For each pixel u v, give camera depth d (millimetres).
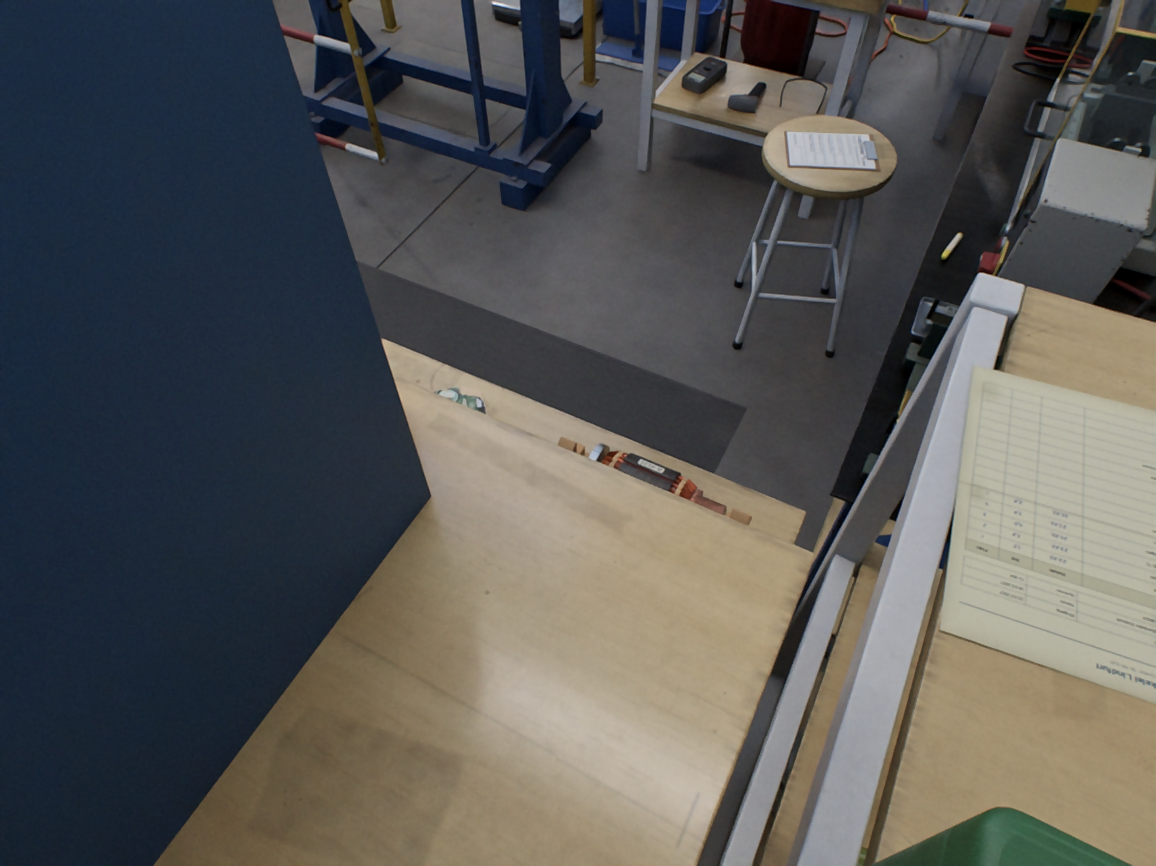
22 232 165
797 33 3058
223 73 194
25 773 223
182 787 295
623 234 2710
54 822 241
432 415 427
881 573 475
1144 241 1359
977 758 381
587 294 2531
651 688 334
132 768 264
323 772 316
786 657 1163
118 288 190
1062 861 220
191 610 260
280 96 213
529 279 2579
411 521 385
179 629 258
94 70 166
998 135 1646
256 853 299
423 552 376
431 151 2855
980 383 524
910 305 1346
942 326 1174
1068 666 408
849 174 1905
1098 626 421
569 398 2263
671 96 2722
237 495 259
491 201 2835
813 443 2155
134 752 262
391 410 328
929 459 494
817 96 2704
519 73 3370
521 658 343
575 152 2995
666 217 2762
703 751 319
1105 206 1168
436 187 2890
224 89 196
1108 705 396
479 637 350
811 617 863
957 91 2854
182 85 185
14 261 166
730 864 711
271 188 222
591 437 1124
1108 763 379
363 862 297
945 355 623
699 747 320
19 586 197
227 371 233
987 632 419
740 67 2830
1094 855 221
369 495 338
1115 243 1171
